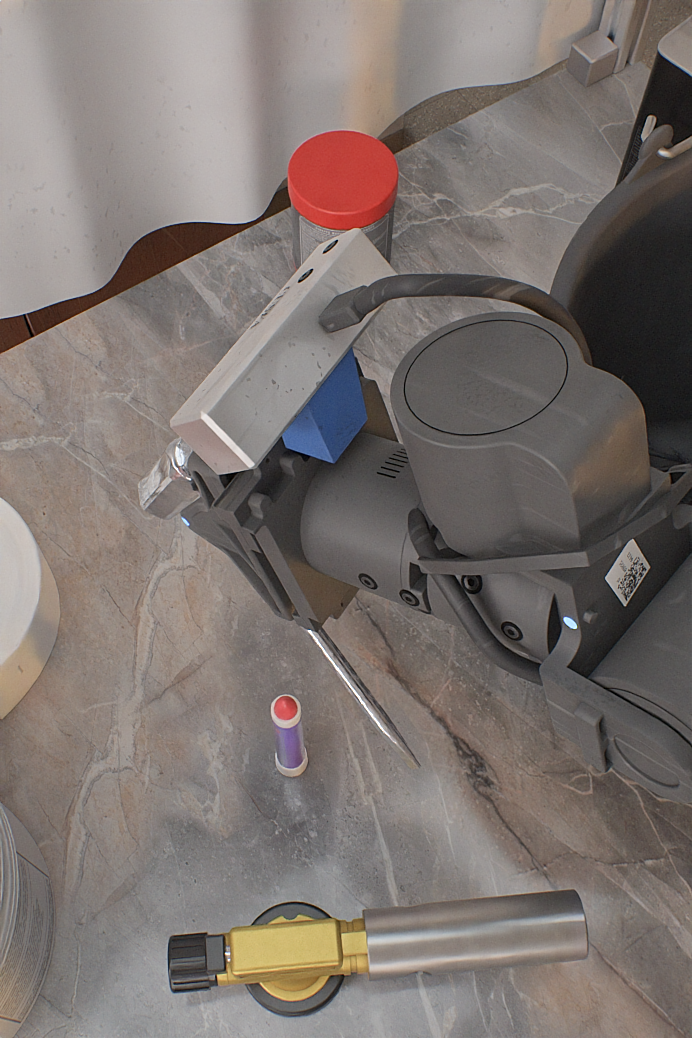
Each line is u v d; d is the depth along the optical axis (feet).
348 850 2.209
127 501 2.542
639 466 1.097
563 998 2.095
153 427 2.628
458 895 2.174
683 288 2.165
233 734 2.309
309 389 1.205
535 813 2.245
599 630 1.176
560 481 1.018
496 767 2.285
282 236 2.883
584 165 3.000
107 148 2.548
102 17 2.292
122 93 2.478
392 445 1.394
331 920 1.927
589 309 1.991
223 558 2.483
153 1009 2.079
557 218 2.919
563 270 1.740
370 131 2.980
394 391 1.115
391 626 2.417
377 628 2.414
